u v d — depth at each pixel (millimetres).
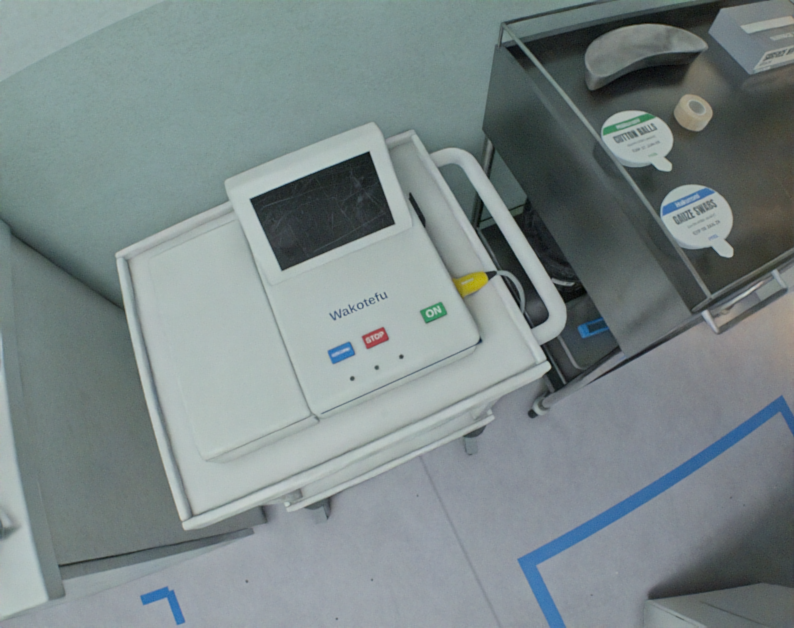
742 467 1274
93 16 429
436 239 671
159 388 603
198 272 578
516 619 1158
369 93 738
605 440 1321
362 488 1291
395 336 544
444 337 543
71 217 665
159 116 594
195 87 583
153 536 691
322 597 1188
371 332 543
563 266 968
